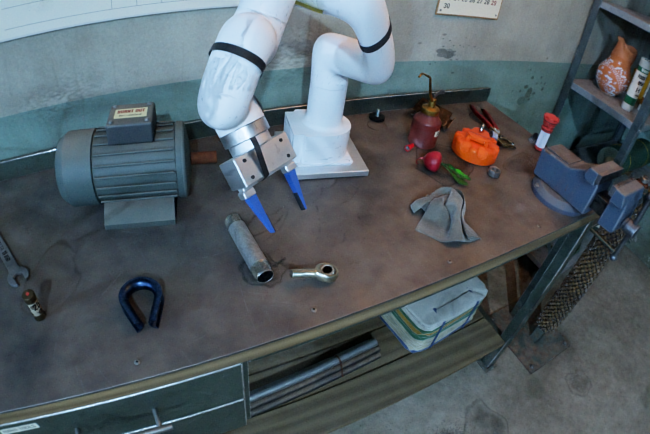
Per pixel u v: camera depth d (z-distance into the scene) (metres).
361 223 0.859
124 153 0.700
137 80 0.867
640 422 1.427
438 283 0.780
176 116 0.973
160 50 0.850
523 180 1.065
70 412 0.530
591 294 2.010
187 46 0.874
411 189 0.967
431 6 1.092
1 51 0.664
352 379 1.335
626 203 0.815
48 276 0.650
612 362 1.679
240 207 0.851
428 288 0.773
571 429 1.418
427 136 1.084
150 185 0.729
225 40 0.541
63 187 0.681
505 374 1.615
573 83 1.579
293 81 1.064
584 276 1.428
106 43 0.779
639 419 1.439
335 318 0.679
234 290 0.695
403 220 0.881
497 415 1.468
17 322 0.569
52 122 0.821
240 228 0.757
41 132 0.820
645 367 1.658
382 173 0.999
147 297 0.657
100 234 0.743
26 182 0.822
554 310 1.573
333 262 0.771
